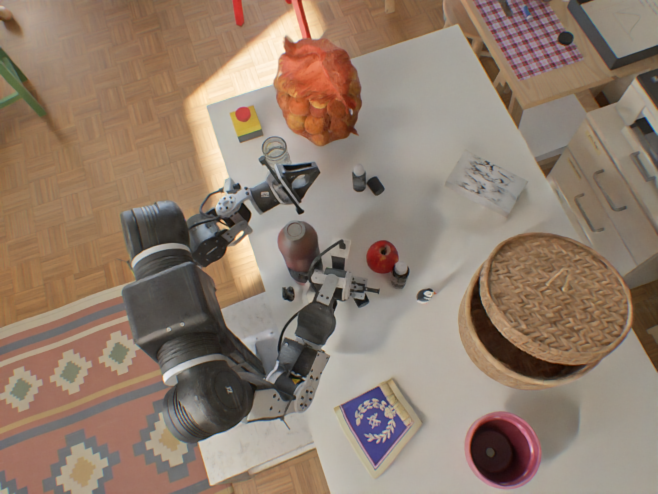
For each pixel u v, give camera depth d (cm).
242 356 122.0
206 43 259.8
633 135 153.0
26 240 227.5
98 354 207.8
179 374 83.0
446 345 126.9
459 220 138.0
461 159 140.8
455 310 129.7
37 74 258.6
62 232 227.9
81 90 253.8
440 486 116.3
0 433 199.5
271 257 137.1
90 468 193.4
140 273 89.1
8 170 240.3
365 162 145.4
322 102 128.2
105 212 230.2
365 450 116.6
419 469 117.7
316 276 103.2
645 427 118.3
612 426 118.7
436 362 125.6
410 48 158.1
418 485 116.6
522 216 137.4
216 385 81.1
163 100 249.3
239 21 258.7
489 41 159.8
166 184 233.4
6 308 217.2
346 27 258.6
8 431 199.6
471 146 145.4
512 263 108.4
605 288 106.0
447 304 130.4
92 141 243.4
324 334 100.4
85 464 194.0
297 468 190.0
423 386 123.9
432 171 143.4
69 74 257.6
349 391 124.3
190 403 79.4
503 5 162.8
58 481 192.4
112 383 203.7
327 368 126.5
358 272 134.5
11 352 209.8
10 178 238.8
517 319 100.5
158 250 89.4
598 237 177.5
